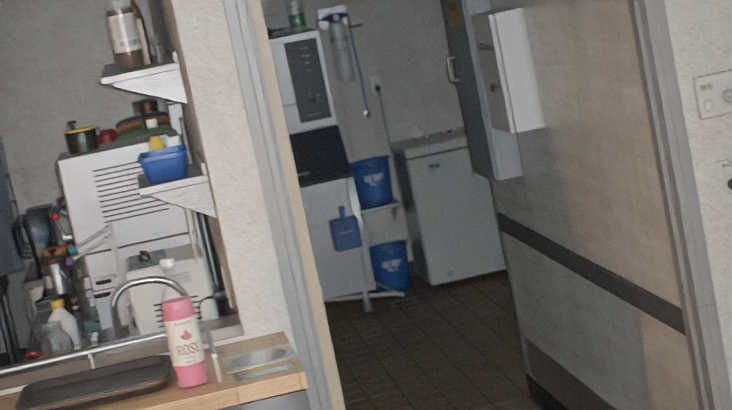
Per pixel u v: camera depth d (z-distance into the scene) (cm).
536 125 575.2
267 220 412.4
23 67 738.1
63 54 740.1
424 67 998.5
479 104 622.0
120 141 521.3
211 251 536.9
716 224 430.3
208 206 427.6
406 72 997.2
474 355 790.7
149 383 373.7
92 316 559.6
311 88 926.6
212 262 537.1
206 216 529.2
